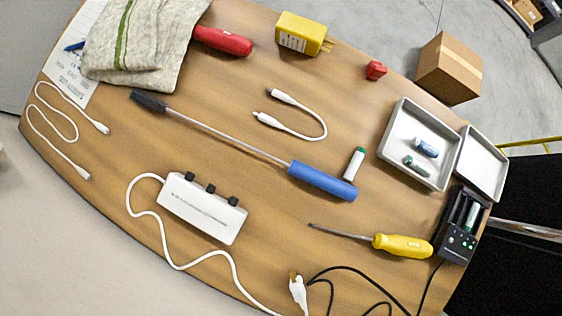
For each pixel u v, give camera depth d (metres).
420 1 1.274
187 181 0.277
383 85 0.310
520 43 1.276
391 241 0.272
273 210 0.299
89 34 0.272
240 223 0.269
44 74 0.312
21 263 0.121
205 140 0.305
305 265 0.295
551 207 0.286
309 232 0.298
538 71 1.262
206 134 0.305
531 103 1.239
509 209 0.427
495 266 0.391
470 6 1.284
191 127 0.306
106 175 0.301
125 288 0.202
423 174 0.290
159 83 0.289
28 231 0.161
